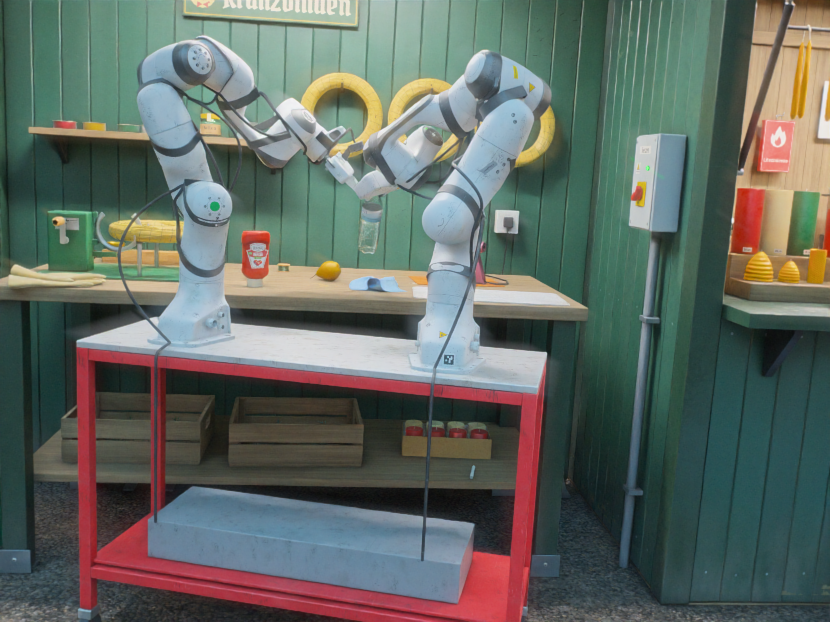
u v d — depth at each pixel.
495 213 3.196
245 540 2.062
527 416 1.799
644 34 2.787
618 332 2.933
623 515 2.687
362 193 2.332
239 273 2.824
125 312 3.146
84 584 2.098
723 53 2.208
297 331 2.255
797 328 2.192
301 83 3.064
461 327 1.921
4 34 2.949
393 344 2.151
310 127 2.299
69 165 3.041
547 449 2.543
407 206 3.173
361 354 2.013
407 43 3.073
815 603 2.519
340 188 3.139
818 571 2.497
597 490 3.097
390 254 3.198
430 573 1.973
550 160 3.190
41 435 3.198
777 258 2.558
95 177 3.056
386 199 3.163
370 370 1.858
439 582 1.972
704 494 2.423
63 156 2.989
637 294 2.762
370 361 1.944
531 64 3.123
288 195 3.127
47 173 3.040
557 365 2.502
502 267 3.243
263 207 3.127
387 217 3.173
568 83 3.148
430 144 2.191
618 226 2.972
